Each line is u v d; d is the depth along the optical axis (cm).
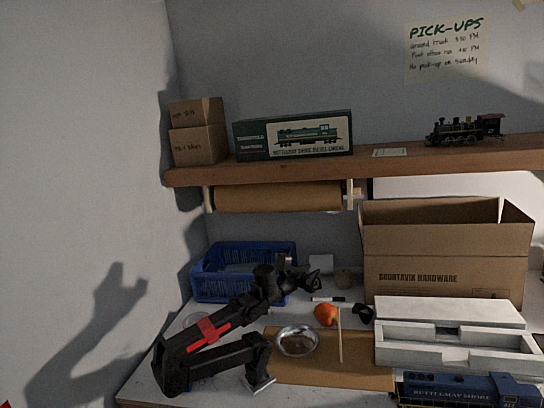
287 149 123.4
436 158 104.7
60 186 86.7
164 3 137.5
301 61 133.1
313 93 135.9
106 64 104.2
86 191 94.9
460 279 116.6
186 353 80.7
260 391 95.9
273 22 131.0
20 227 76.1
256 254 161.0
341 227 151.4
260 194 129.8
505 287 113.9
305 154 122.6
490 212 131.0
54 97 85.9
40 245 80.8
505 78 119.3
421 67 124.1
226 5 133.0
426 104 127.7
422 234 113.8
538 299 120.6
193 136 127.6
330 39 128.3
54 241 84.5
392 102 130.2
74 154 91.3
